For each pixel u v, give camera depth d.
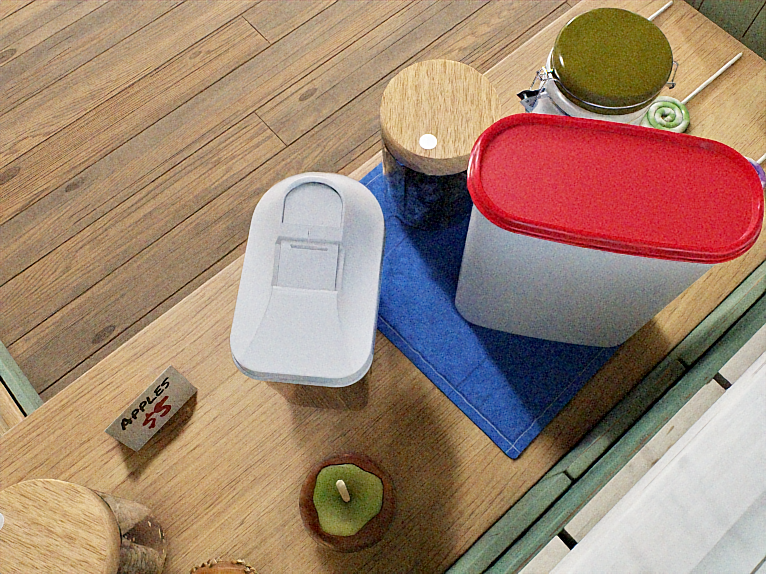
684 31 0.777
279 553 0.574
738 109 0.737
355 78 1.733
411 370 0.632
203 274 1.534
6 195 1.614
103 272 1.538
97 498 0.471
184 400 0.619
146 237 1.570
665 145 0.458
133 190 1.616
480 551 0.487
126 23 1.805
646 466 0.404
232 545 0.577
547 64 0.603
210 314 0.654
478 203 0.446
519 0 1.824
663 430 0.412
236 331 0.463
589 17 0.590
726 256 0.429
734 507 0.357
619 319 0.560
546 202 0.442
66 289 1.523
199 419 0.617
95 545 0.445
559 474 0.506
